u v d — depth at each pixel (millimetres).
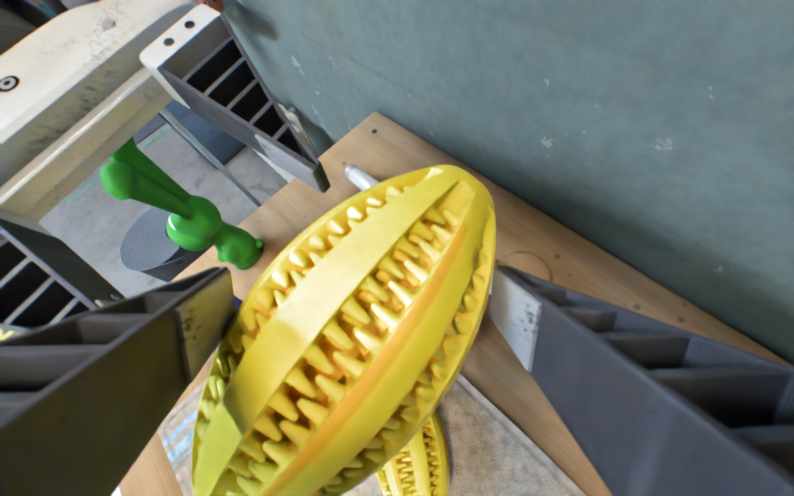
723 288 308
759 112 198
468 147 456
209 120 152
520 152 384
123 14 139
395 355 78
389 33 407
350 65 542
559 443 315
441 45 356
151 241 1330
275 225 509
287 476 78
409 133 539
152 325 63
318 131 990
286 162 130
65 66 130
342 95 657
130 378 57
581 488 297
